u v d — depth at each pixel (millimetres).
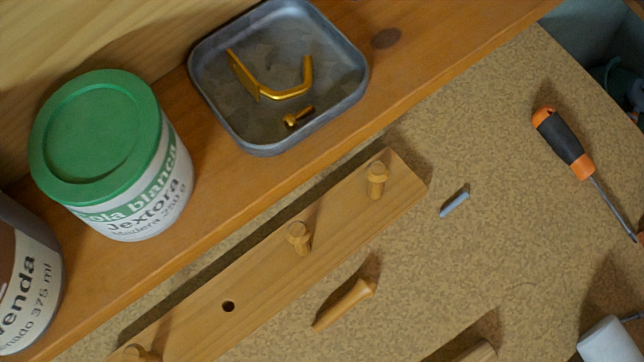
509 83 661
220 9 310
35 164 236
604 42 1130
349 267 595
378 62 315
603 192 583
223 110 309
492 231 594
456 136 640
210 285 580
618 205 589
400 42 319
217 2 304
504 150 628
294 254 585
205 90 314
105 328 591
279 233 595
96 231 291
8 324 235
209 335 560
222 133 306
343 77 310
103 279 281
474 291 572
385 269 590
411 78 309
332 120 303
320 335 570
